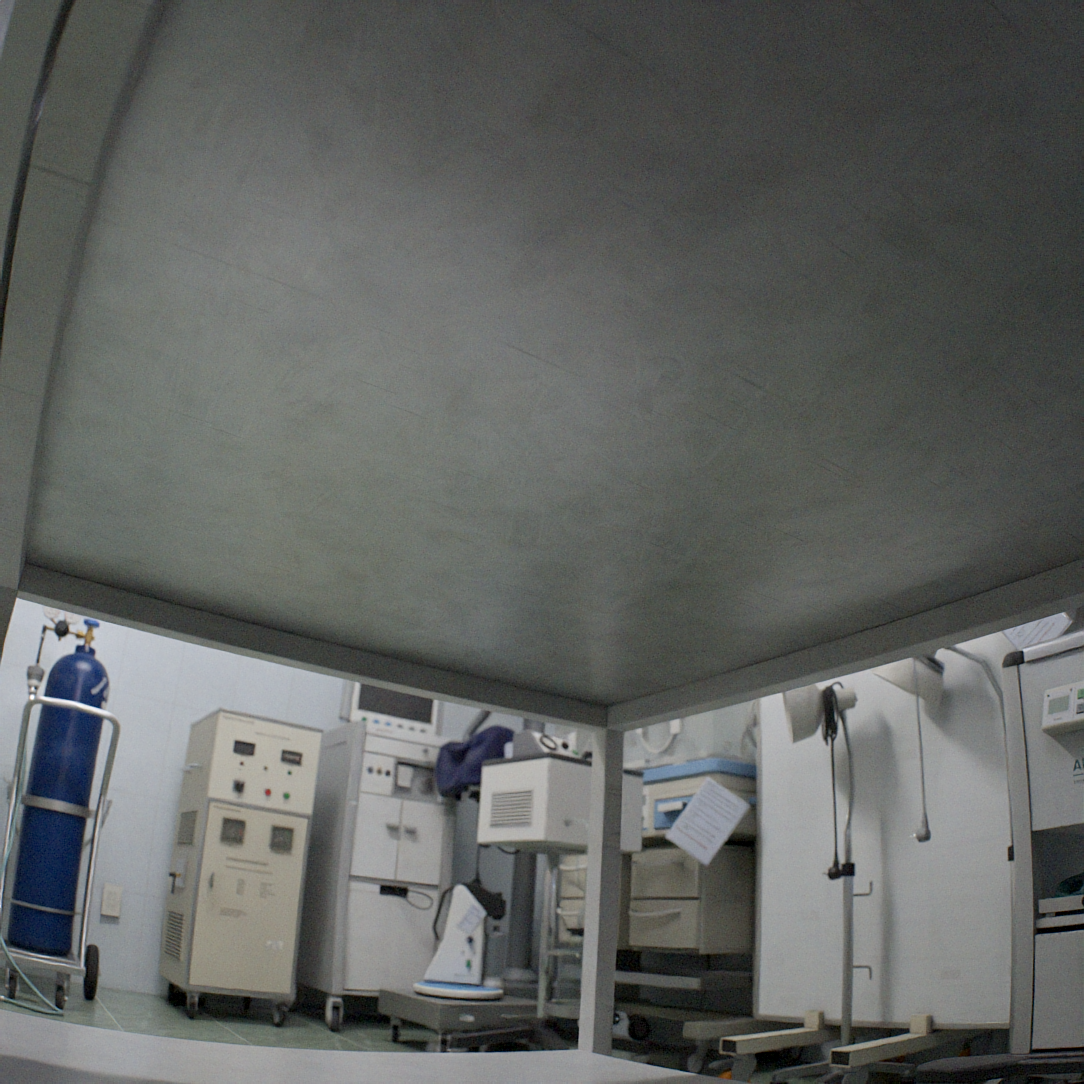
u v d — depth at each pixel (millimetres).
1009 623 1026
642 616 1189
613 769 1620
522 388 709
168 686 3460
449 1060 1234
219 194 513
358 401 737
